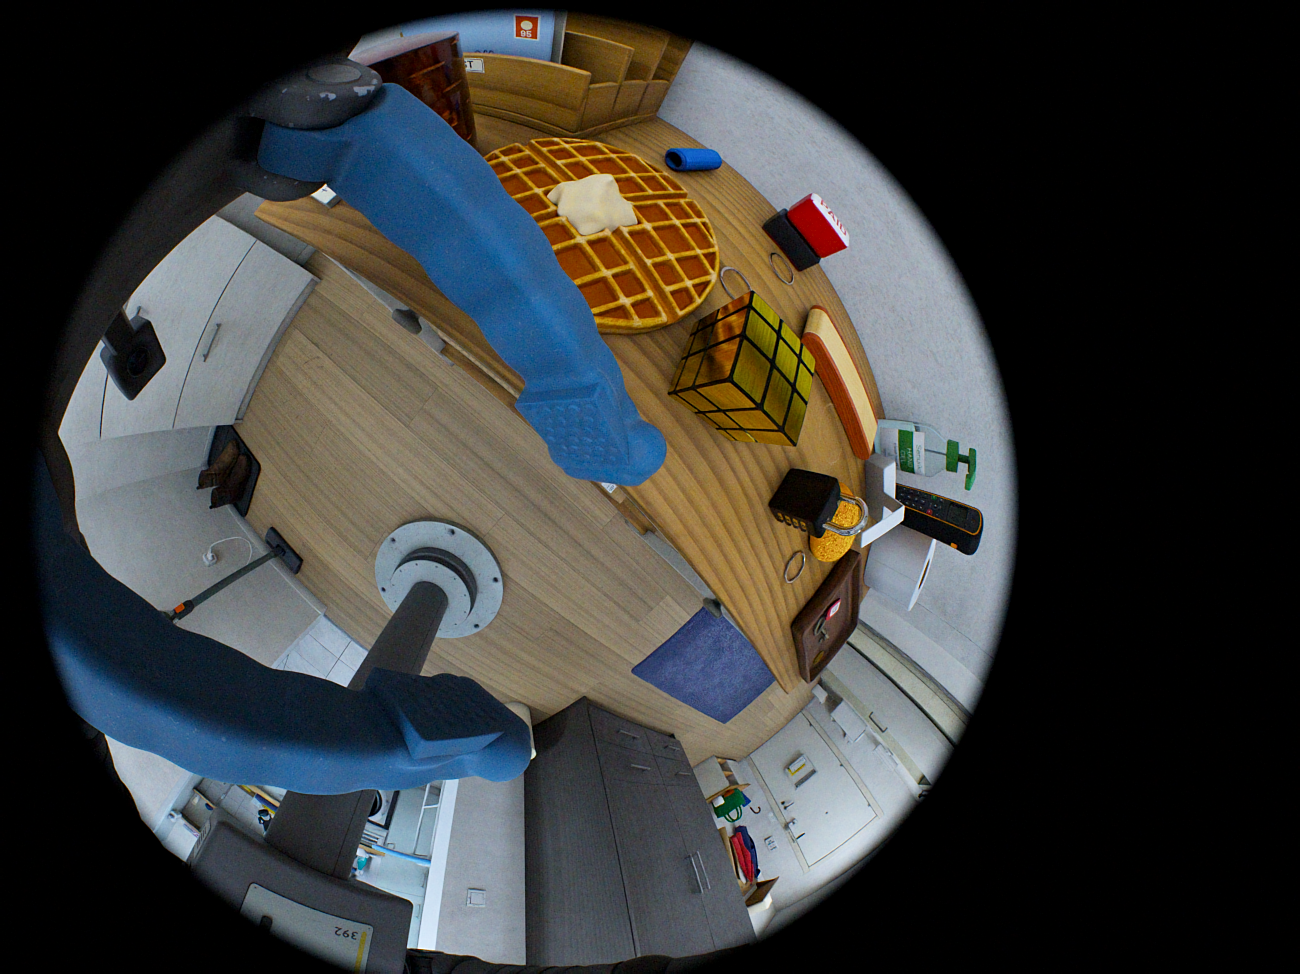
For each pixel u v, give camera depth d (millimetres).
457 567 952
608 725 1107
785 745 1517
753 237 101
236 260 320
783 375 83
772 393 85
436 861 432
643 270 112
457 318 130
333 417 910
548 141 77
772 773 1357
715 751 1644
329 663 1236
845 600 184
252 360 714
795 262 97
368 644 1178
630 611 1121
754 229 98
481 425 931
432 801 1488
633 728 1203
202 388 534
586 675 1218
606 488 742
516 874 457
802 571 174
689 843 471
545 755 1082
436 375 885
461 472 971
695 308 112
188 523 669
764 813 970
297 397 881
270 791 659
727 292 119
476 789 832
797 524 131
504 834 655
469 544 988
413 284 123
